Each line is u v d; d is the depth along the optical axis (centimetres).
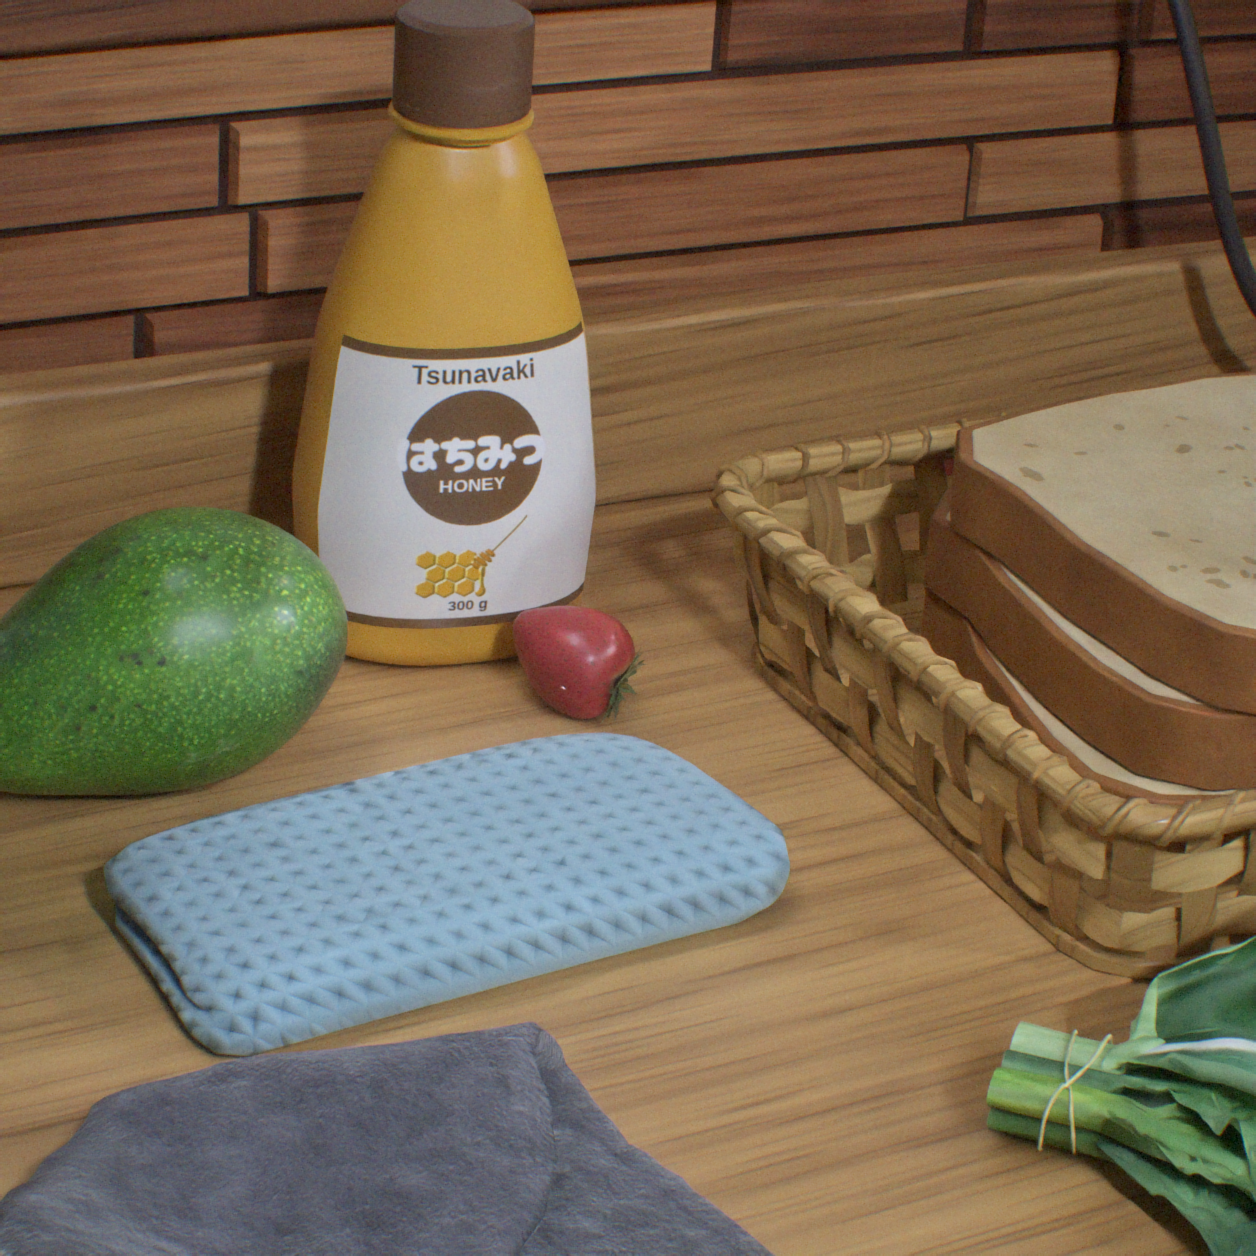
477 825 71.5
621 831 71.5
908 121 92.4
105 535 74.3
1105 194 96.3
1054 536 76.4
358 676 81.3
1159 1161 64.6
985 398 93.8
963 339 92.7
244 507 85.8
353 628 81.1
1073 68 93.9
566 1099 65.4
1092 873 70.4
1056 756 70.3
